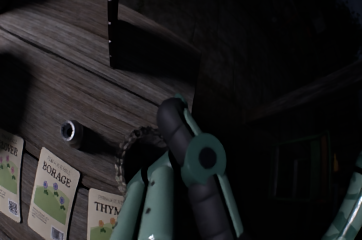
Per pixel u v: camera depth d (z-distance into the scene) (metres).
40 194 0.126
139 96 0.231
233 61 1.565
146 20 0.251
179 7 1.352
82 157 0.170
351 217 0.060
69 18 0.184
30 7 0.143
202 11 1.498
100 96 0.195
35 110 0.143
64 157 0.158
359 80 0.353
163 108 0.051
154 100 0.233
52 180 0.140
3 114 0.109
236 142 1.362
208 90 1.307
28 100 0.138
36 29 0.150
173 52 0.265
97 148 0.182
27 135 0.131
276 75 2.125
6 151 0.104
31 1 0.143
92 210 0.160
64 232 0.133
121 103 0.208
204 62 1.350
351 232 0.053
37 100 0.146
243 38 1.791
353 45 4.605
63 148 0.159
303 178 2.231
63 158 0.157
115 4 0.111
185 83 0.264
